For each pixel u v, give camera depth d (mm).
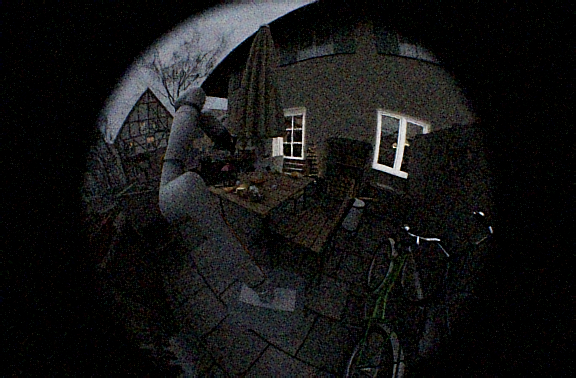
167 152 143
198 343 286
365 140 1834
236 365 236
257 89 593
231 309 453
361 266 1011
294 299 551
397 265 469
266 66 491
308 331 516
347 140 1840
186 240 1216
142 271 384
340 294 776
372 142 1768
